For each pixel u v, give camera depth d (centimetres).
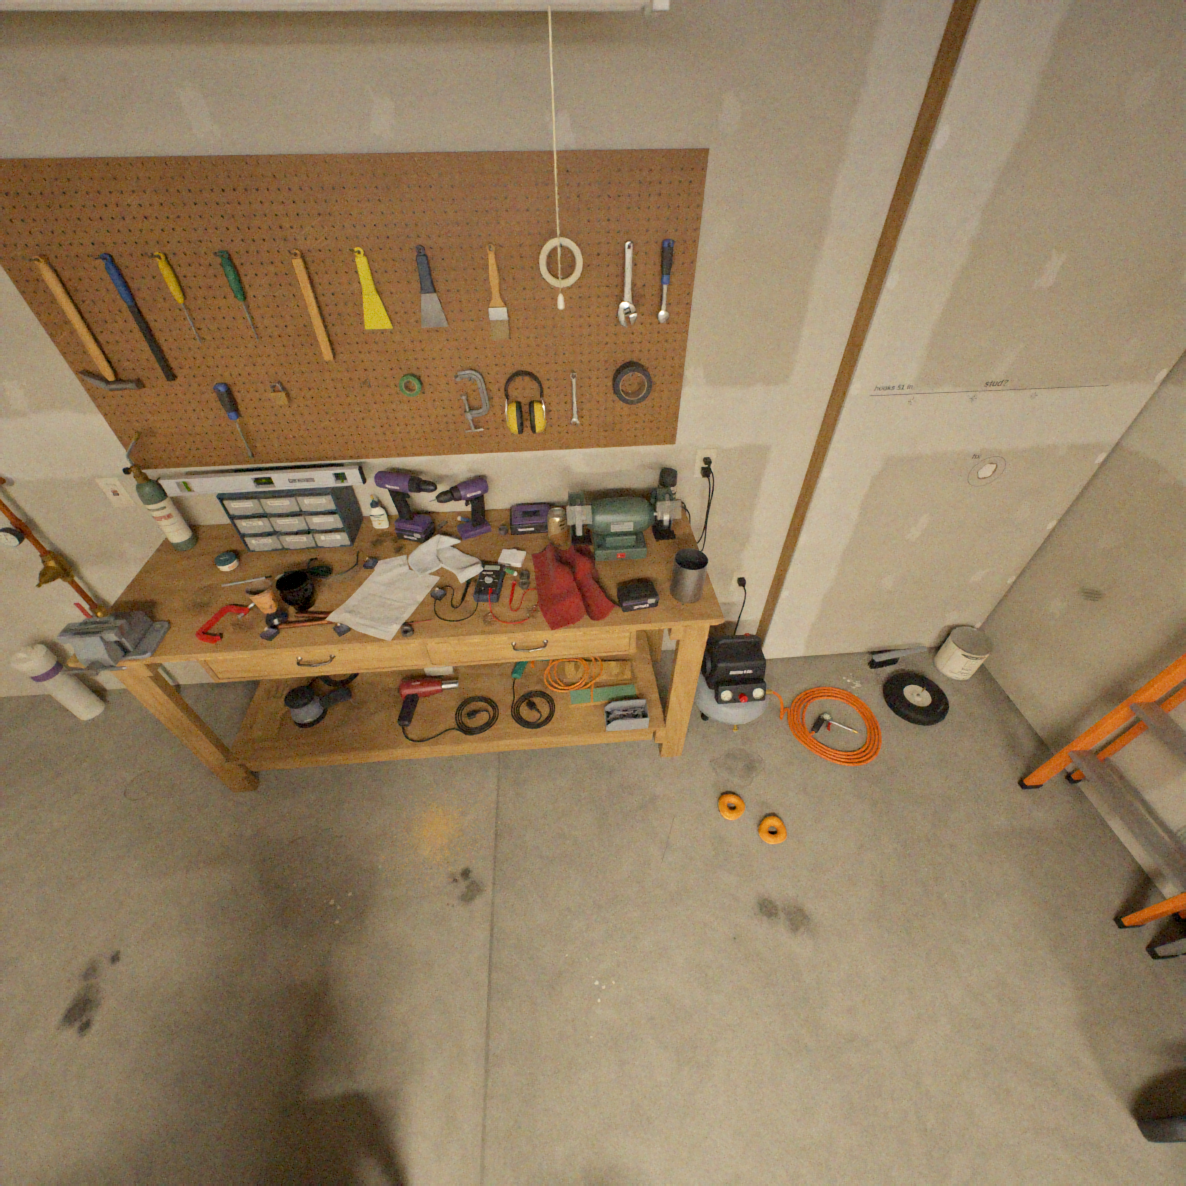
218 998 164.1
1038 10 111.3
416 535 179.8
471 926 177.7
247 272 137.7
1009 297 150.8
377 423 168.4
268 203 128.4
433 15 111.5
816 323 161.3
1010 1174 137.0
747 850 194.8
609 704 203.6
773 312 158.1
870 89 125.5
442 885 186.8
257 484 168.7
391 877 188.8
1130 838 193.2
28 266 132.9
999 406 174.3
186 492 164.1
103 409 158.2
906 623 248.1
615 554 173.3
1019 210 136.2
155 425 162.8
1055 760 196.7
